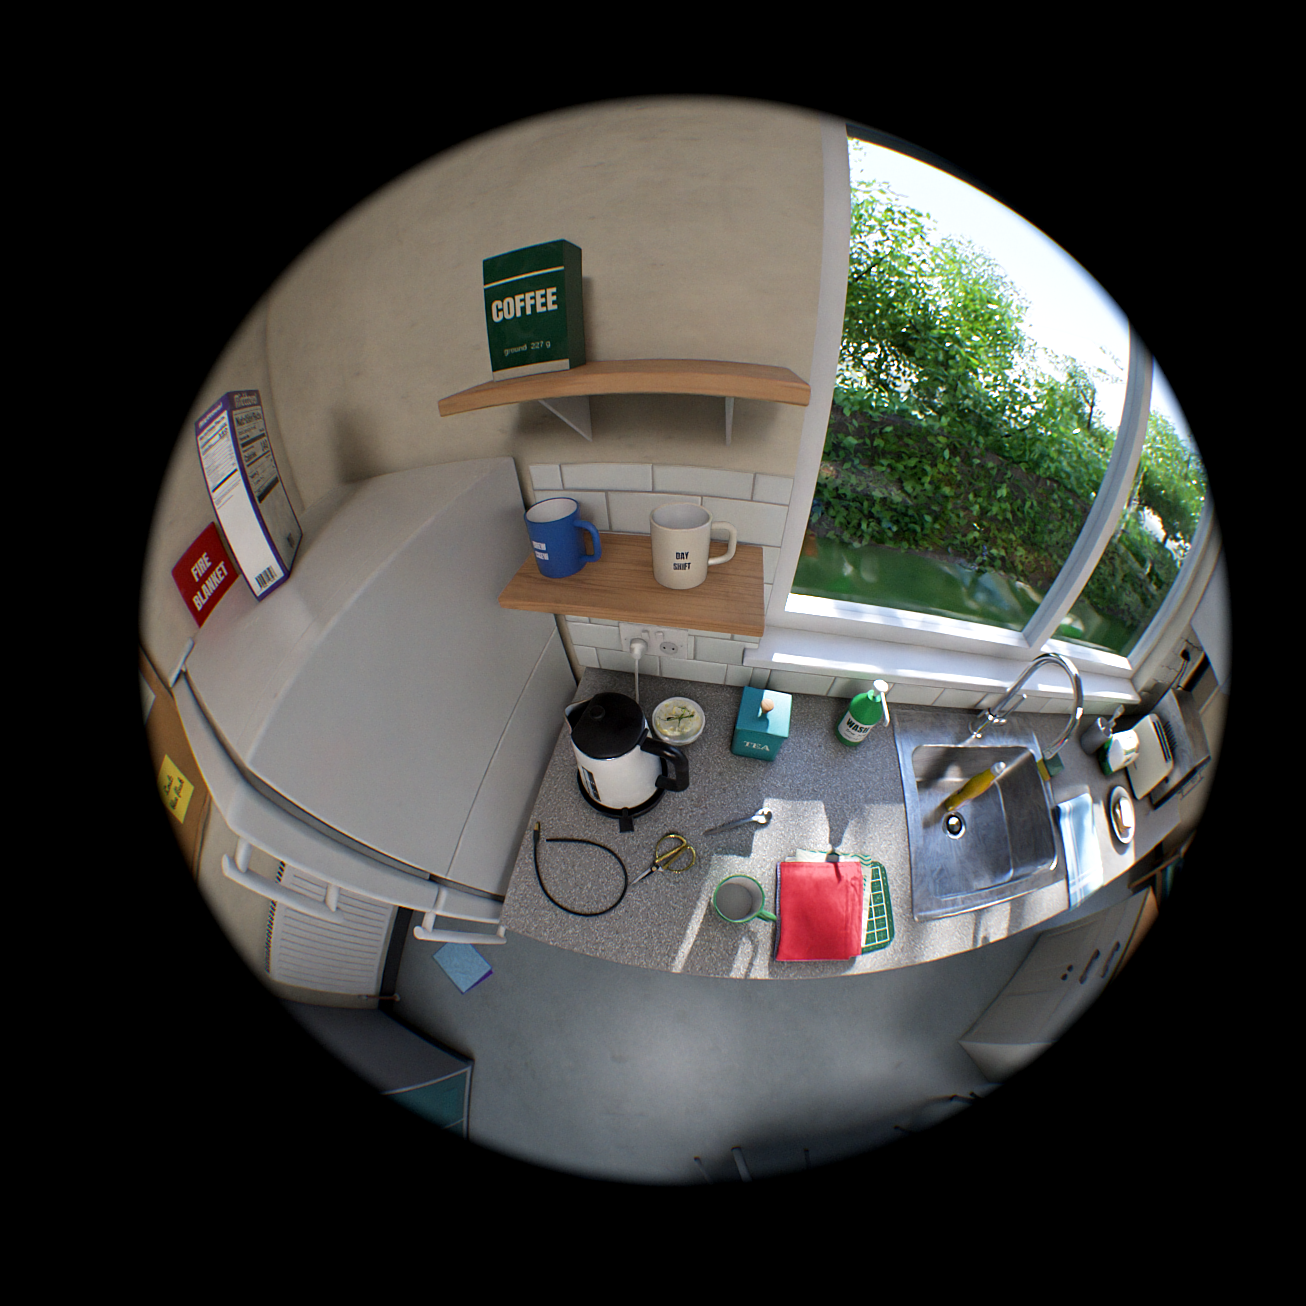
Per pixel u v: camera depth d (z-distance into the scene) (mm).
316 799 201
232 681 170
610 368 295
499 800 559
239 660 189
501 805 565
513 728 606
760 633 456
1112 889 726
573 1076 633
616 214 235
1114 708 700
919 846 578
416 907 314
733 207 220
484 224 218
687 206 224
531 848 587
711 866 583
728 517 555
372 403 429
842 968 432
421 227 183
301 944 366
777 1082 628
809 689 833
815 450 518
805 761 730
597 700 568
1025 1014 372
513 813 608
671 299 332
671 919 514
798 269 277
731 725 792
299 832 169
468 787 469
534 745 694
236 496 168
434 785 390
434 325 340
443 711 413
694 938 491
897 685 778
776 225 233
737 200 210
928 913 475
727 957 466
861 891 521
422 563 349
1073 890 385
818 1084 587
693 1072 693
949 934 435
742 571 526
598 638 808
